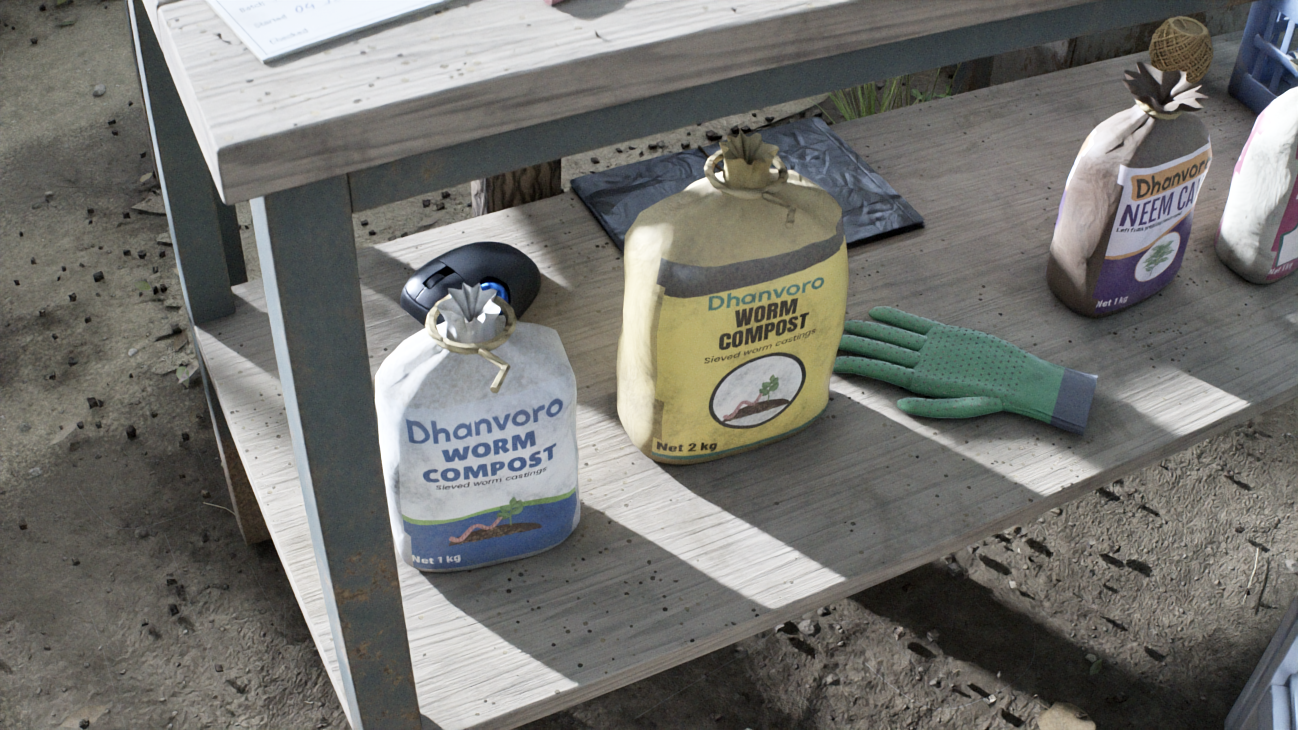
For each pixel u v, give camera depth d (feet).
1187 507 5.040
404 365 3.071
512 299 4.038
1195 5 2.735
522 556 3.437
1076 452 3.819
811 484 3.692
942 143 4.873
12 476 4.863
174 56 2.036
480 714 3.132
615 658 3.266
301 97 1.934
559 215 4.463
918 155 4.810
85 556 4.623
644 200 4.493
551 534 3.408
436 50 2.036
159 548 4.676
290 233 2.059
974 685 4.450
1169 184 3.939
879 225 4.465
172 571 4.609
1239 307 4.316
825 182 4.617
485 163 2.173
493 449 3.146
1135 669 4.508
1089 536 4.932
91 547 4.655
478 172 2.178
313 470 2.384
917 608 4.670
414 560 3.351
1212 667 4.515
